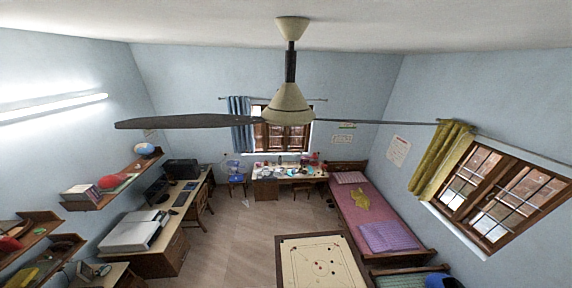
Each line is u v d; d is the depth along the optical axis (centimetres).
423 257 218.0
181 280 212.5
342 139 334.4
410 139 252.0
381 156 319.5
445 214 212.1
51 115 144.7
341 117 308.6
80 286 153.4
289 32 66.0
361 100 294.4
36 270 121.6
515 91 142.8
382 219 260.0
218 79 256.2
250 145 319.1
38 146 136.5
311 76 265.7
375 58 259.8
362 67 265.2
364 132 330.4
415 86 242.1
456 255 190.4
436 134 194.5
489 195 172.7
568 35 77.9
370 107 303.0
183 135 300.1
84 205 152.9
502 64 150.6
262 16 64.2
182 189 266.1
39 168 136.9
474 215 188.3
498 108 153.6
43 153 139.4
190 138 304.4
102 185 171.4
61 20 87.0
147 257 185.8
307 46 182.7
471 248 177.2
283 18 62.4
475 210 187.3
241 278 216.6
